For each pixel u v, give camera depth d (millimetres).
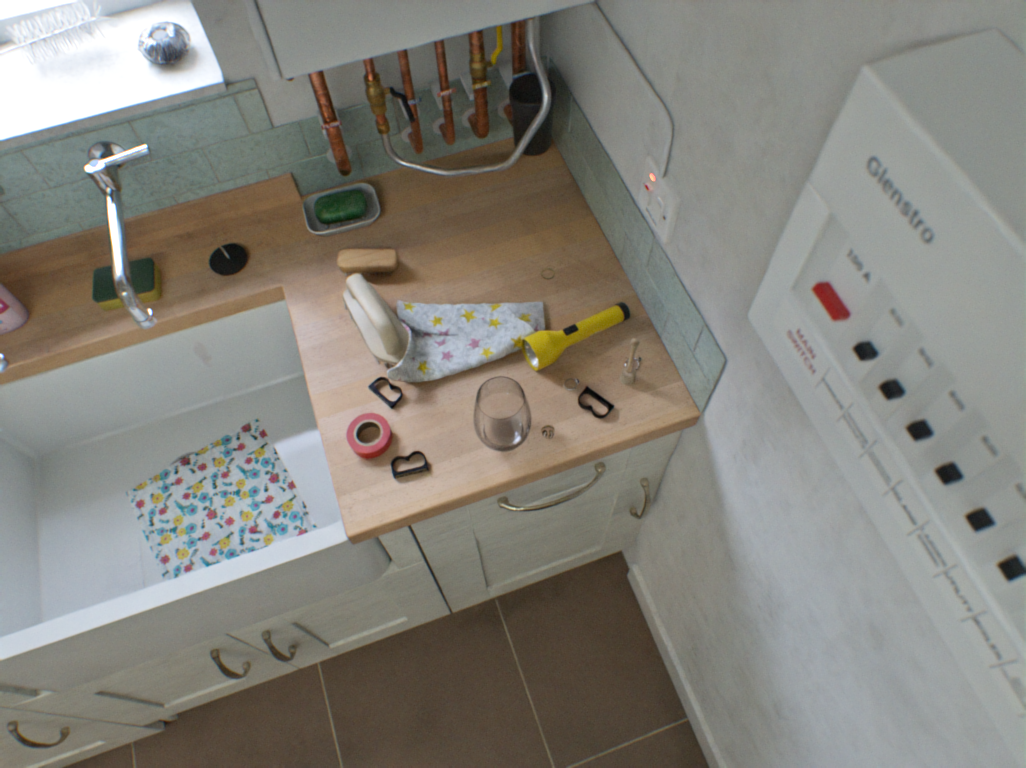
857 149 437
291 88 1096
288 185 1233
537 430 1053
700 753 1649
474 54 1075
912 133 392
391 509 1002
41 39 1037
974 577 457
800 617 956
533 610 1808
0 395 1167
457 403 1076
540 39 1176
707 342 958
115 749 1677
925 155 388
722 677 1376
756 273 789
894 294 447
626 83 955
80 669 1099
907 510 501
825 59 579
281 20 690
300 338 1136
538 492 1162
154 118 1054
